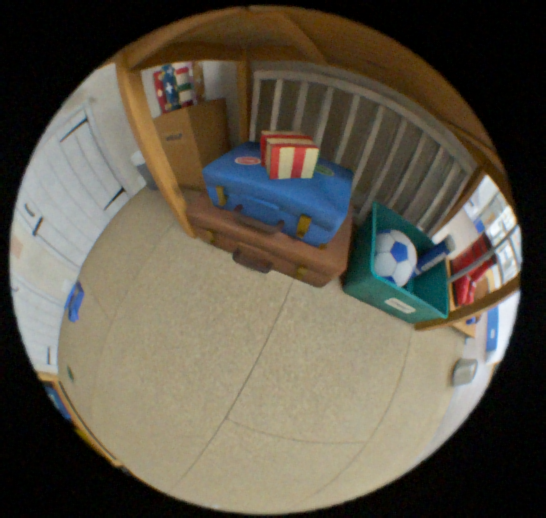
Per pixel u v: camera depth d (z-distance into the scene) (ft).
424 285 1.417
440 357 1.036
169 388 1.083
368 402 0.999
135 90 0.292
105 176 1.608
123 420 0.605
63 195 0.804
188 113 1.138
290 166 0.939
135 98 0.351
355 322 1.490
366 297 1.445
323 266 1.242
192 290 1.637
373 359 1.266
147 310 1.484
